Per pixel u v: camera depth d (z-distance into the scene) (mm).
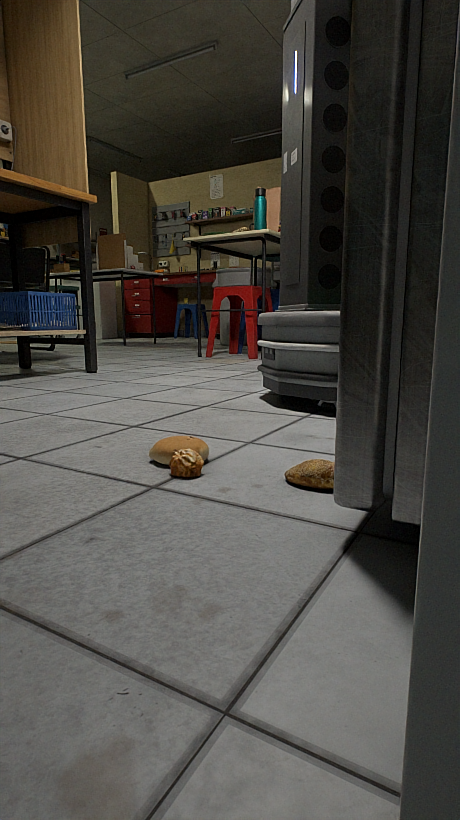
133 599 422
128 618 396
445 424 117
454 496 118
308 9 1185
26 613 403
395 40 422
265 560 490
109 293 6482
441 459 119
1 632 378
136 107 6356
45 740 281
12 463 827
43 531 560
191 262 6824
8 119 2309
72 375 2153
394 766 264
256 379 1979
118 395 1573
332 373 1208
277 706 305
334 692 316
